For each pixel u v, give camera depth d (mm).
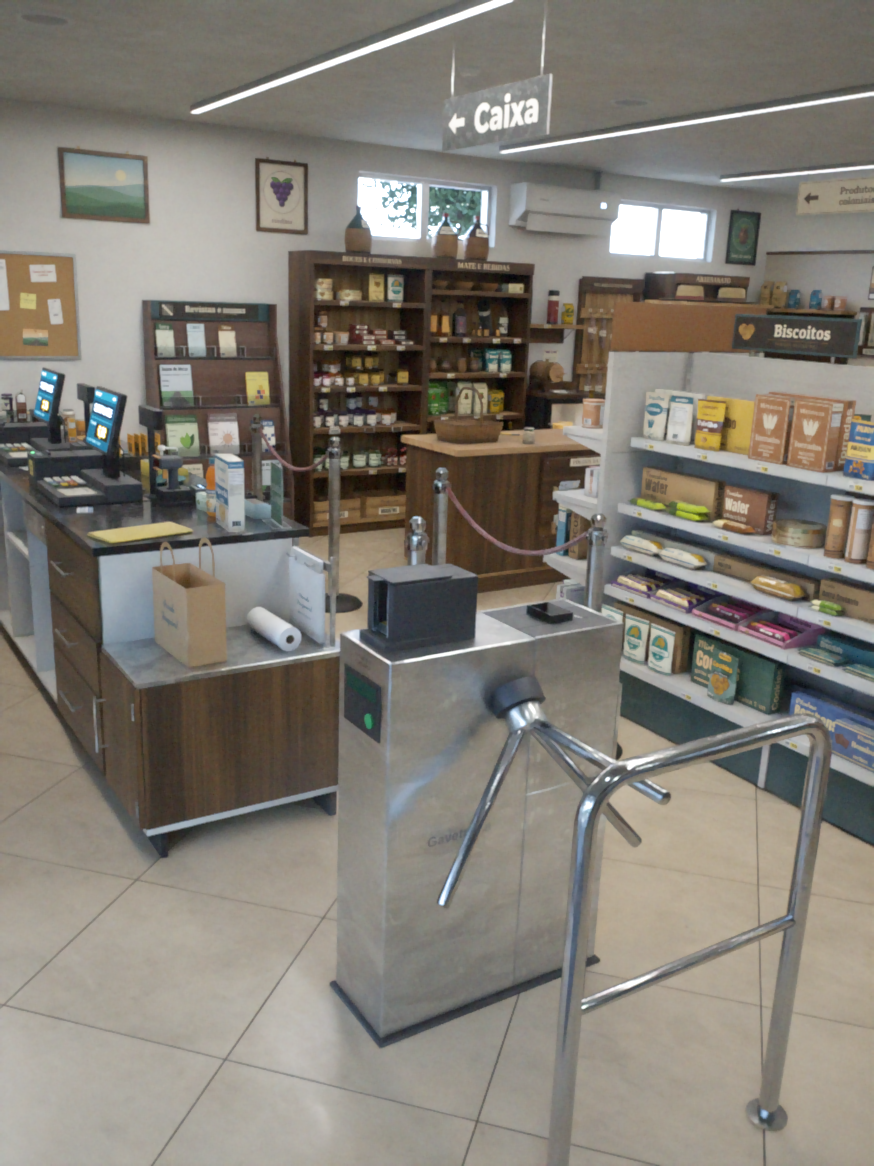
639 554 4362
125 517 3666
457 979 2546
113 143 6485
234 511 3498
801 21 3831
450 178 7786
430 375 7683
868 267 8854
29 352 6518
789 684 4182
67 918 2902
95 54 4842
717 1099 2331
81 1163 2097
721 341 4580
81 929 2855
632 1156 2166
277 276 7263
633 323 4287
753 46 4224
